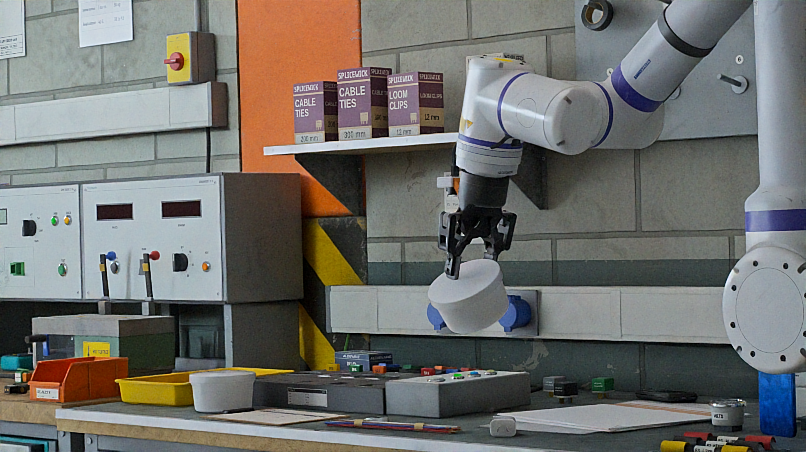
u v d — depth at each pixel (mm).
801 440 2463
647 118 2550
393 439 2619
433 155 3554
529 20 3380
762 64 2119
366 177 3683
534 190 3340
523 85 2497
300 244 3780
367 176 3681
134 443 3103
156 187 3758
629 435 2573
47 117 4361
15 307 4396
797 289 2048
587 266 3295
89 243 3921
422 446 2579
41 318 3704
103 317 3659
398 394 2924
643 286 3197
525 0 3385
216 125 3950
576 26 3281
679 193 3152
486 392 2954
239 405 3057
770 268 2079
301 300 3824
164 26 4124
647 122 2564
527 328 3322
